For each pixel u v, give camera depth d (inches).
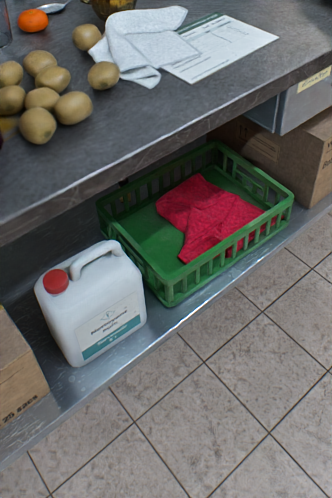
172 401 46.29
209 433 44.09
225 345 50.53
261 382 47.54
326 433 43.94
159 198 53.60
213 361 49.23
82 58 32.53
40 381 37.11
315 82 34.84
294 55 32.39
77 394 38.75
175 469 41.94
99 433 44.23
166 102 28.36
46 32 35.59
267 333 51.48
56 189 22.91
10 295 45.88
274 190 50.75
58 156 24.76
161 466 42.12
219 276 47.15
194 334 51.52
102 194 56.05
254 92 29.38
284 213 51.90
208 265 44.92
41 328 43.21
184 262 47.48
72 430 44.46
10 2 39.91
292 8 38.14
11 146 25.44
